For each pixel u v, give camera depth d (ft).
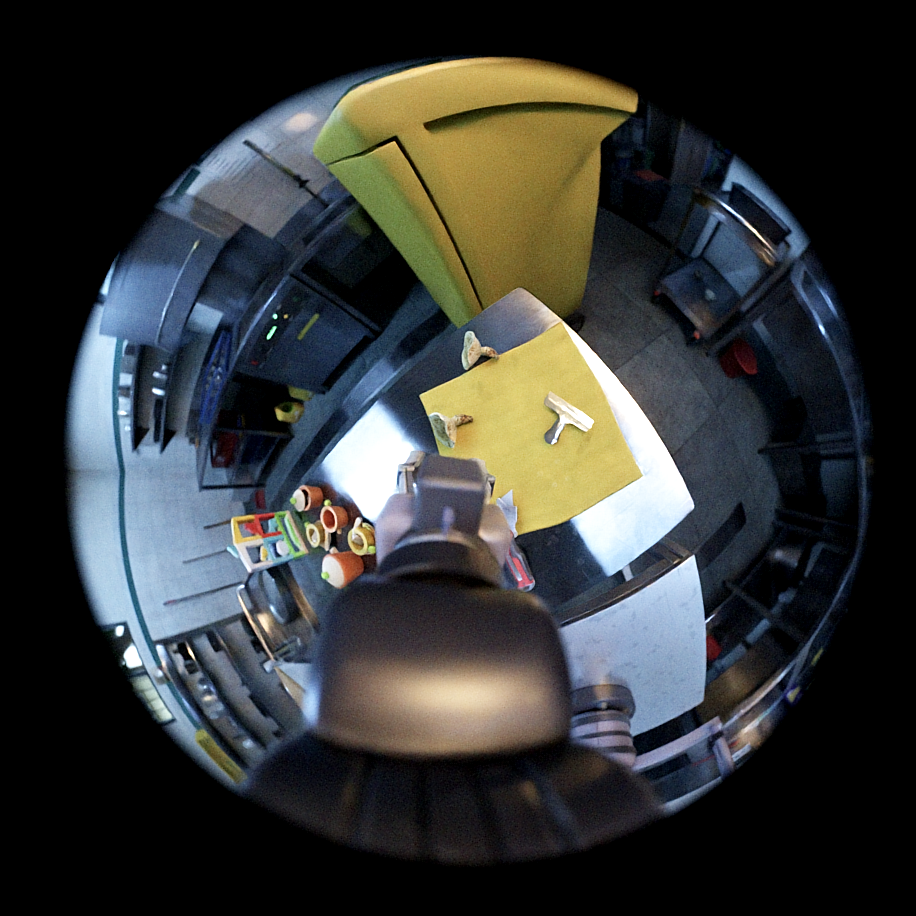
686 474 2.958
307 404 5.688
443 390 1.259
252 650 3.684
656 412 3.166
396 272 4.918
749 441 2.374
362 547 1.333
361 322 4.208
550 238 1.487
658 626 0.840
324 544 1.509
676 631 0.788
